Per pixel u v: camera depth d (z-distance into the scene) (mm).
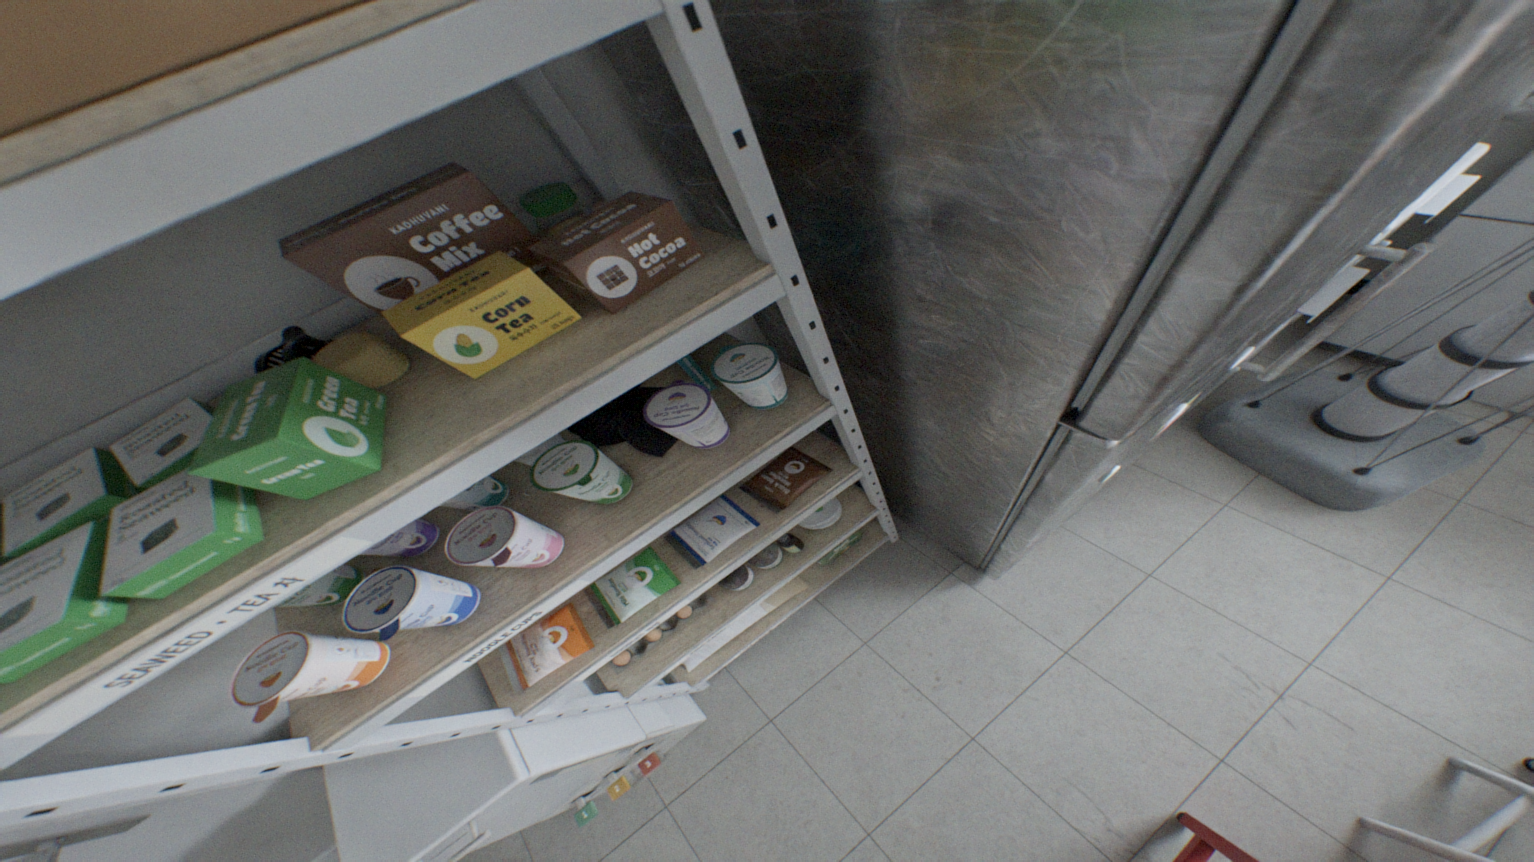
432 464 388
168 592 358
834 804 1270
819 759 1338
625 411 732
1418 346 1498
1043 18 229
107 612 349
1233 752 1160
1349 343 1622
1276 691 1210
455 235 467
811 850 1224
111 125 194
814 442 1037
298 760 543
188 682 795
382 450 409
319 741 558
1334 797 1079
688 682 1418
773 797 1309
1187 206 265
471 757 832
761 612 1438
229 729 921
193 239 460
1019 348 448
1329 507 1429
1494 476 1390
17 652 327
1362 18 168
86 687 342
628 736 1099
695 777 1378
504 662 875
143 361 498
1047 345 419
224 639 780
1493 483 1380
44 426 488
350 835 799
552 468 607
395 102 233
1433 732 1106
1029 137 280
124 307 464
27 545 396
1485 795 1032
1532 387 1395
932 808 1221
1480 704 1116
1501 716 1097
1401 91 176
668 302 451
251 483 357
